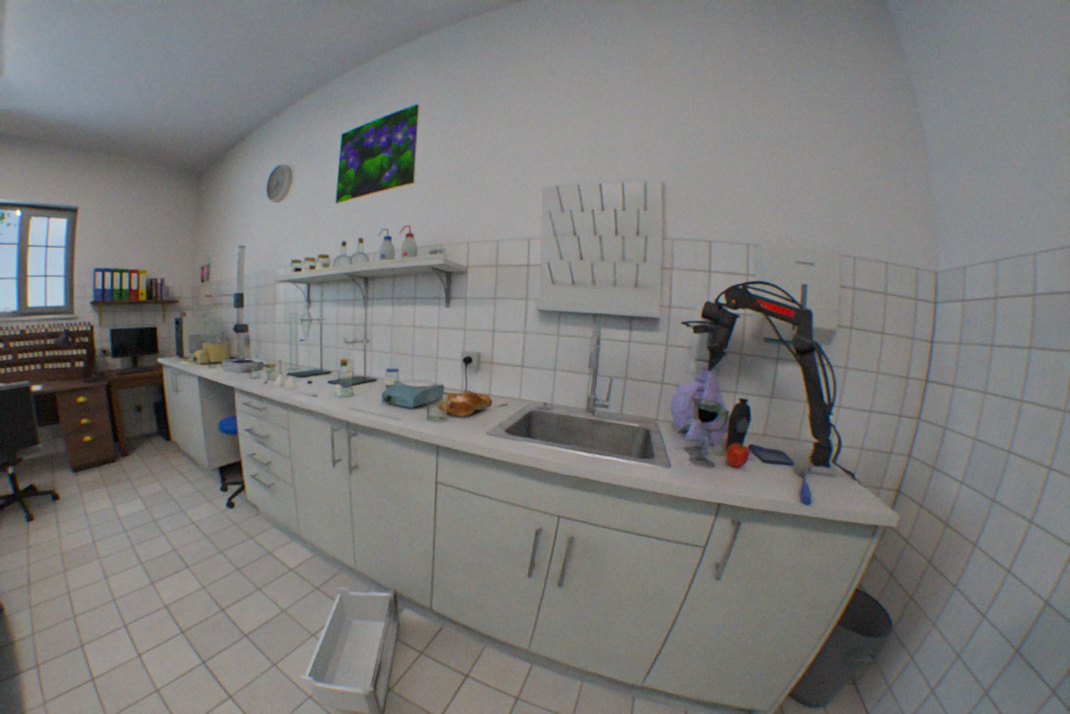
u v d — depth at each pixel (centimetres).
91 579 104.9
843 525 47.1
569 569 85.9
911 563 51.1
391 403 130.3
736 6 70.5
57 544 116.4
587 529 82.3
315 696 80.3
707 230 101.5
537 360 144.3
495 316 151.8
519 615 95.9
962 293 41.5
